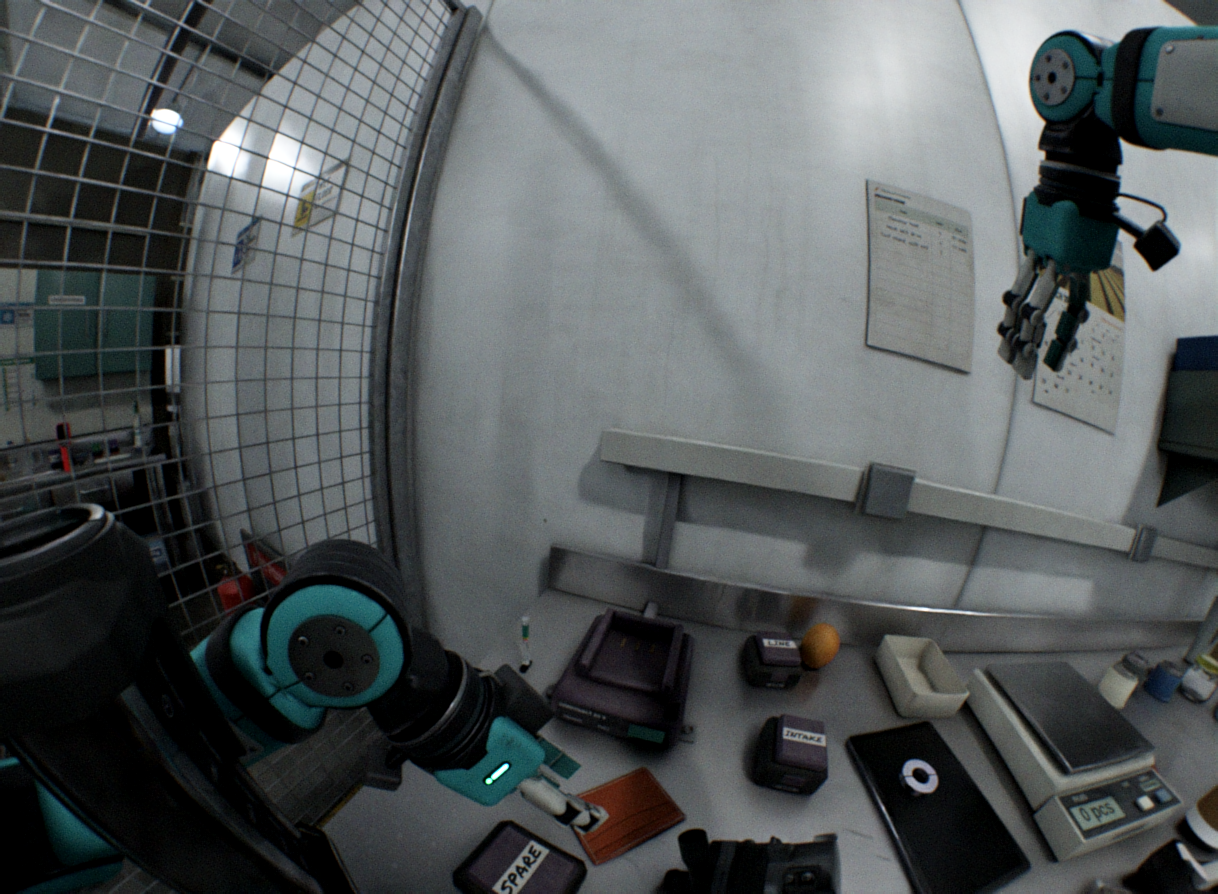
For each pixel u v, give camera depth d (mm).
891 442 462
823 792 253
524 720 176
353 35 550
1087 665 278
